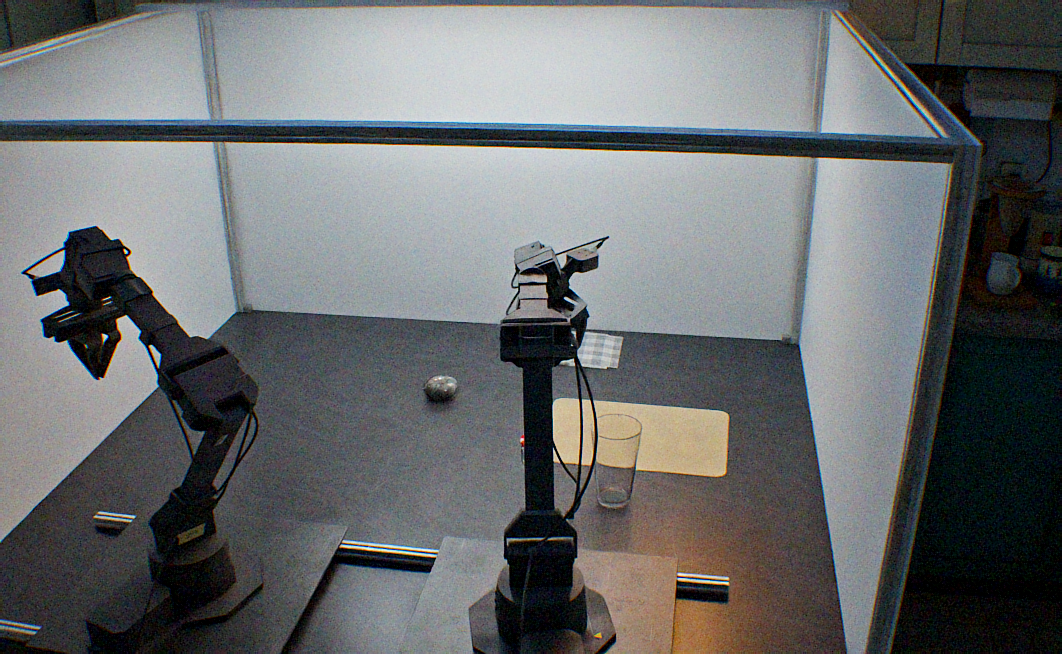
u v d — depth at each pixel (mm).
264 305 2605
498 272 2442
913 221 1175
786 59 2110
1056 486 2558
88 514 1783
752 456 1915
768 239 2281
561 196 2333
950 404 2513
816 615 1498
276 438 2019
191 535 1512
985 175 2821
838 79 1887
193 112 2313
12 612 1536
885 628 1150
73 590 1546
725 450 1935
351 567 1638
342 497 1824
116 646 1388
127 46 2015
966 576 2711
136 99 2066
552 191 2332
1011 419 2506
